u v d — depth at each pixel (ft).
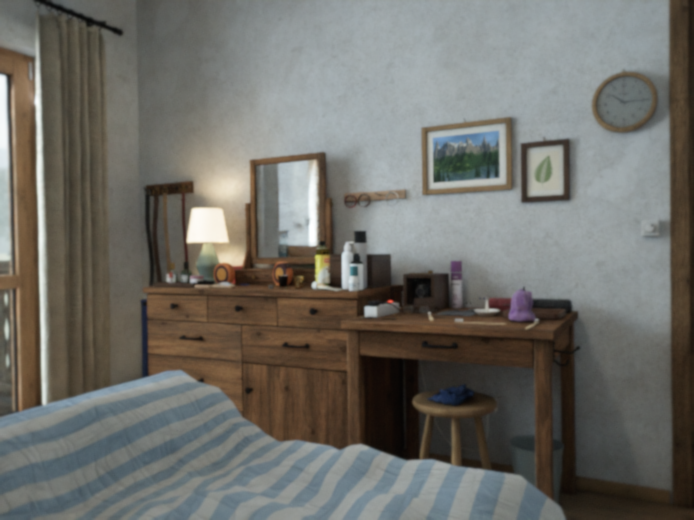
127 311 11.799
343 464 2.492
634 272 7.856
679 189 7.554
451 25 8.960
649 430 7.813
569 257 8.234
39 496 2.061
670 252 7.618
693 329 7.543
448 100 9.005
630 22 7.820
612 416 8.019
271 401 8.666
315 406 8.312
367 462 2.551
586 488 8.157
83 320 10.283
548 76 8.317
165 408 2.686
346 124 9.838
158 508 2.023
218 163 11.133
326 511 2.163
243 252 10.900
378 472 2.494
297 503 2.241
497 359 6.575
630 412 7.914
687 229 7.522
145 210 11.822
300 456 2.669
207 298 9.208
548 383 6.318
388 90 9.468
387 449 8.824
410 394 9.115
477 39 8.778
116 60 11.609
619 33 7.884
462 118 8.908
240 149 10.883
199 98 11.318
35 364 10.330
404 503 2.114
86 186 10.239
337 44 9.886
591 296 8.111
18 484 2.009
